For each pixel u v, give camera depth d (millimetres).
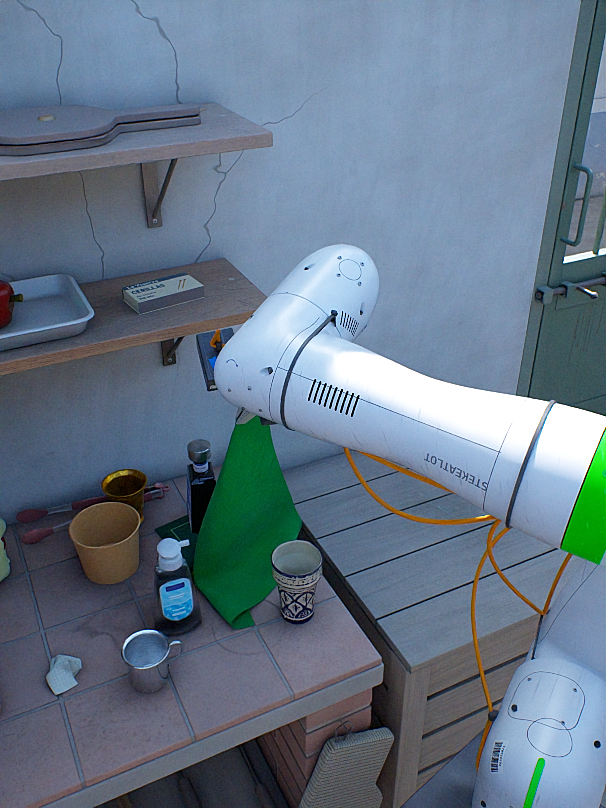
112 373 1396
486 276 1682
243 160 1313
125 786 1059
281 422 789
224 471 1217
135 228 1286
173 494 1520
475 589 988
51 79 1125
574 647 955
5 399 1329
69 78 1135
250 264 1413
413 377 740
